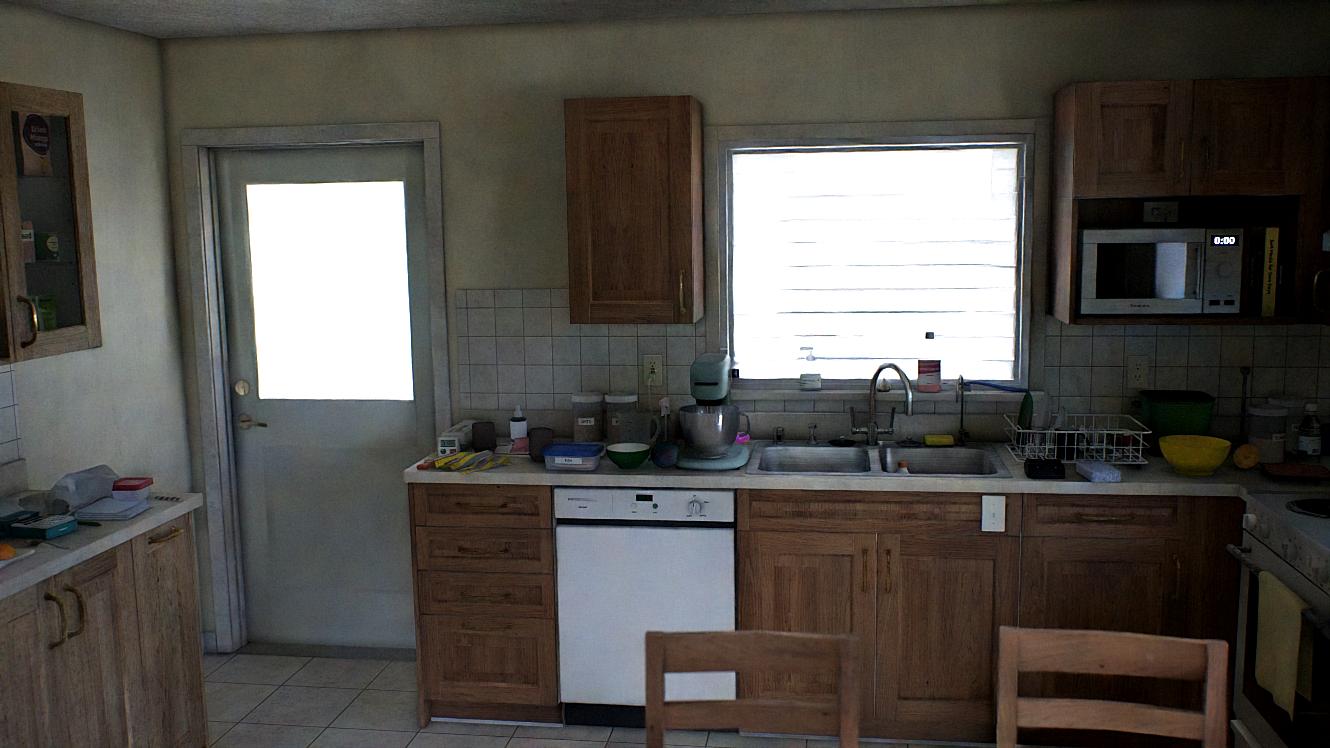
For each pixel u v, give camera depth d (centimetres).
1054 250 400.0
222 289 463.4
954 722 375.9
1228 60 391.9
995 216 411.1
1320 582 286.0
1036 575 365.6
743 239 424.8
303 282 461.3
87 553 304.2
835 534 372.9
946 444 409.4
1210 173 361.4
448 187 435.9
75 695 304.5
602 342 434.9
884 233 417.3
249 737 397.4
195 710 362.6
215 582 470.5
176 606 353.2
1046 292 410.7
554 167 429.2
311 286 461.0
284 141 440.9
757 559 377.6
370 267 456.5
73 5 371.8
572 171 395.6
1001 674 223.4
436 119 433.0
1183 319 368.2
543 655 392.6
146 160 435.4
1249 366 403.7
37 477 375.9
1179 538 357.8
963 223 417.6
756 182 426.8
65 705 300.5
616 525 386.3
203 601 474.1
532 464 394.2
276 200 458.2
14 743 281.6
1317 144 357.7
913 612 372.9
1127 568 361.9
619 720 400.0
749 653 224.5
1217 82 357.5
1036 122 402.0
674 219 393.0
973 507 366.1
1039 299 410.0
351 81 435.6
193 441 464.9
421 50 430.2
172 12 388.5
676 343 431.1
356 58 434.1
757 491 374.5
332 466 468.7
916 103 408.1
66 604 301.0
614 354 434.9
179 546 353.7
